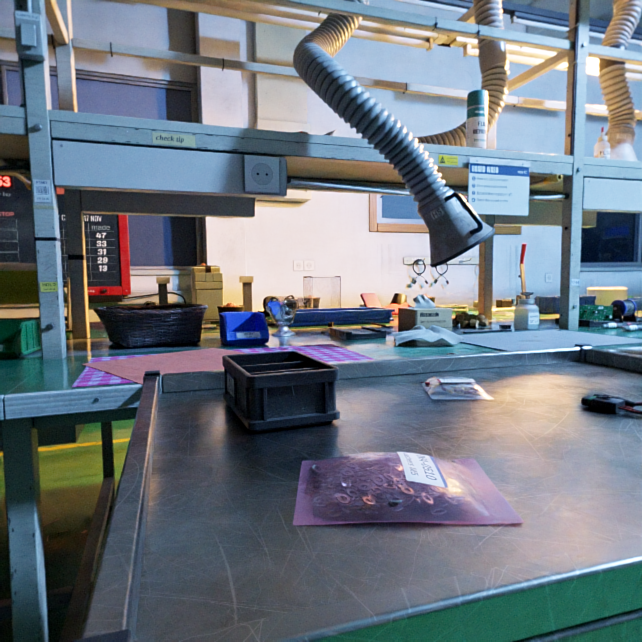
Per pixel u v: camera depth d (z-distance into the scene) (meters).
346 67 4.063
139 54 1.418
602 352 0.885
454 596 0.208
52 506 2.127
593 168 1.469
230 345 1.215
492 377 0.787
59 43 1.343
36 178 1.001
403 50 4.217
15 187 3.284
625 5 1.725
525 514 0.332
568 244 1.467
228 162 1.121
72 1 3.399
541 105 1.882
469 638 0.208
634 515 0.330
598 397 0.596
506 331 1.463
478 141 1.421
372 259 4.266
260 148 1.145
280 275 4.010
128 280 3.536
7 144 1.187
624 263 5.255
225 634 0.187
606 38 1.736
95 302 3.480
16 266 1.454
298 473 0.406
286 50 3.795
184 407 0.624
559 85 4.768
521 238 4.759
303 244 4.054
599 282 5.116
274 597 0.249
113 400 0.747
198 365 0.920
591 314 1.574
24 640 0.783
